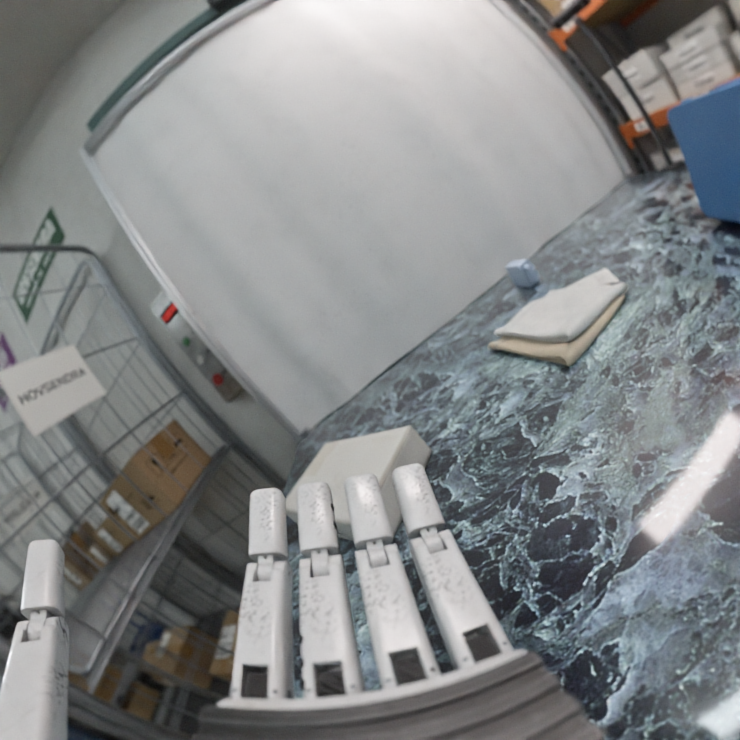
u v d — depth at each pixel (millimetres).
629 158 673
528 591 129
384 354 660
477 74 479
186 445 672
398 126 516
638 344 209
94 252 611
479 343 452
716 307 150
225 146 487
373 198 555
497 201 574
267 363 631
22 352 679
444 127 518
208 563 990
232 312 594
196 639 823
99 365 748
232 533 984
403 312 631
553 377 271
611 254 359
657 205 347
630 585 89
